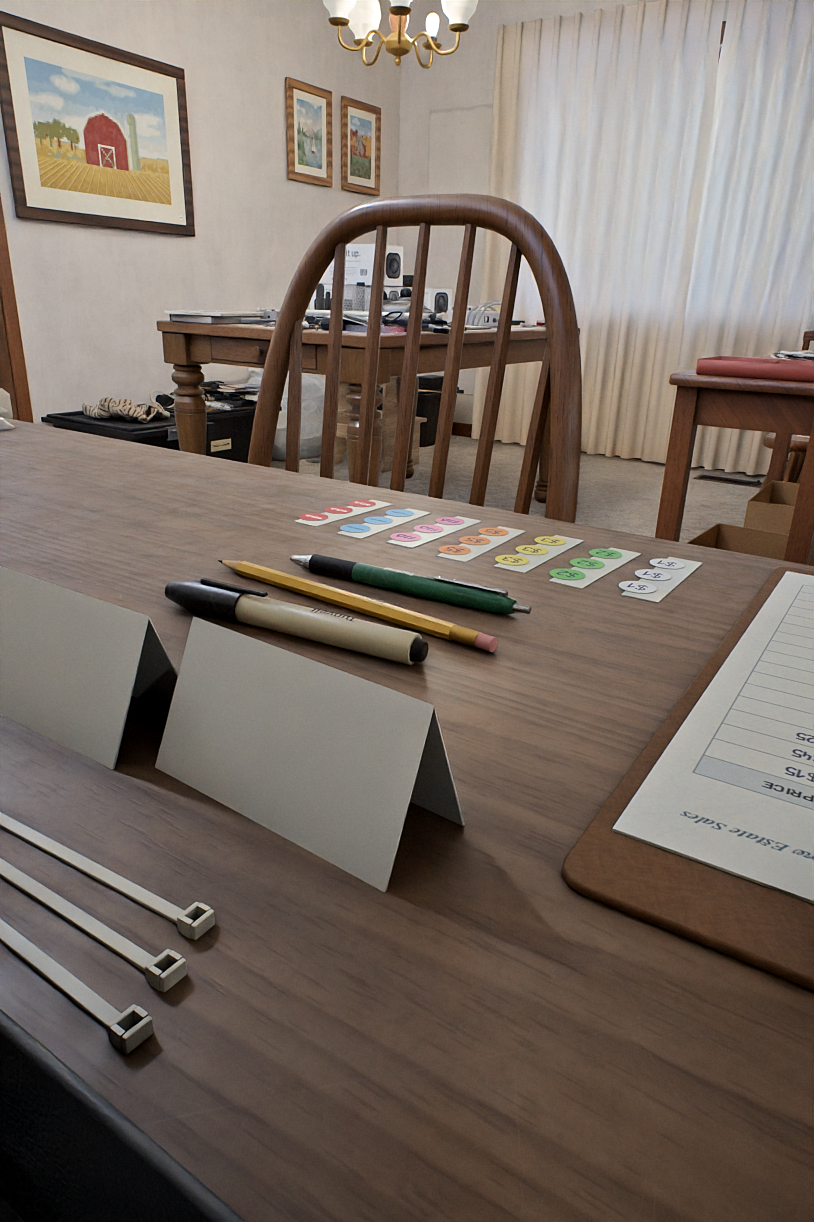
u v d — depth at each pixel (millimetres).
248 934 190
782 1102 155
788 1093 157
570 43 4420
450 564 454
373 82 4915
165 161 3854
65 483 606
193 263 4129
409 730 205
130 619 254
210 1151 143
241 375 4555
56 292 3577
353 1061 160
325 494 602
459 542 495
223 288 4319
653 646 355
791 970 181
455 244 5199
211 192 4127
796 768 258
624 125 4339
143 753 261
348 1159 142
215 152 4097
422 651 326
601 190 4489
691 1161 144
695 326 4435
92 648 262
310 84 4466
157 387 4113
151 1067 158
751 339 4277
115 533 490
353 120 4814
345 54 4679
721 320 4370
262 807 229
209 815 232
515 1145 146
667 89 4244
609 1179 141
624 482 4282
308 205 4693
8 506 539
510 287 686
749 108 4016
